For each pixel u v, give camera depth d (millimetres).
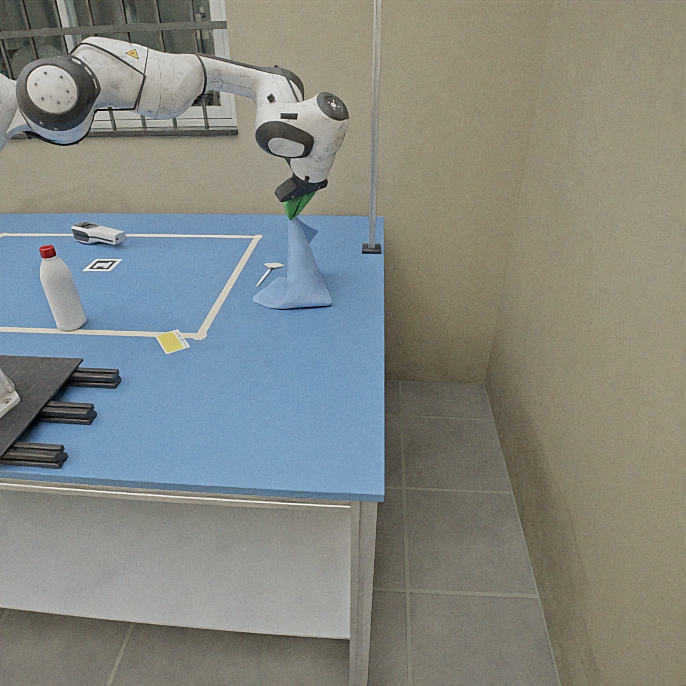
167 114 859
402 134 1749
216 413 933
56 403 910
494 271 2017
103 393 983
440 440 2023
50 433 886
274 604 1216
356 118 1730
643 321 954
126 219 1849
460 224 1918
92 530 1391
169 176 1888
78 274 1449
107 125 1838
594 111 1195
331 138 953
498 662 1308
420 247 1982
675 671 786
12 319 1231
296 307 1257
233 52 1637
